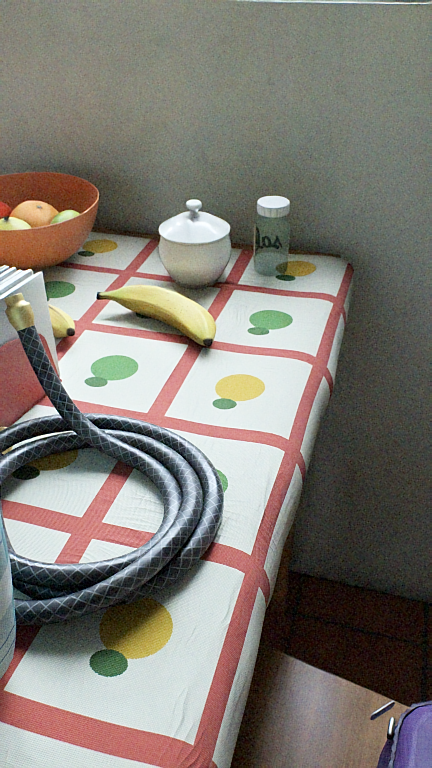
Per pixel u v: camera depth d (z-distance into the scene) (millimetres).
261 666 772
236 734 445
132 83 936
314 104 885
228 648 459
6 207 935
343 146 905
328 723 719
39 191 989
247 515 548
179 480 564
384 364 1078
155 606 483
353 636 1307
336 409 1156
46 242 847
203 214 845
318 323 793
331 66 854
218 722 425
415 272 976
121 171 1016
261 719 723
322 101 880
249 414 655
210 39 876
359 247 978
